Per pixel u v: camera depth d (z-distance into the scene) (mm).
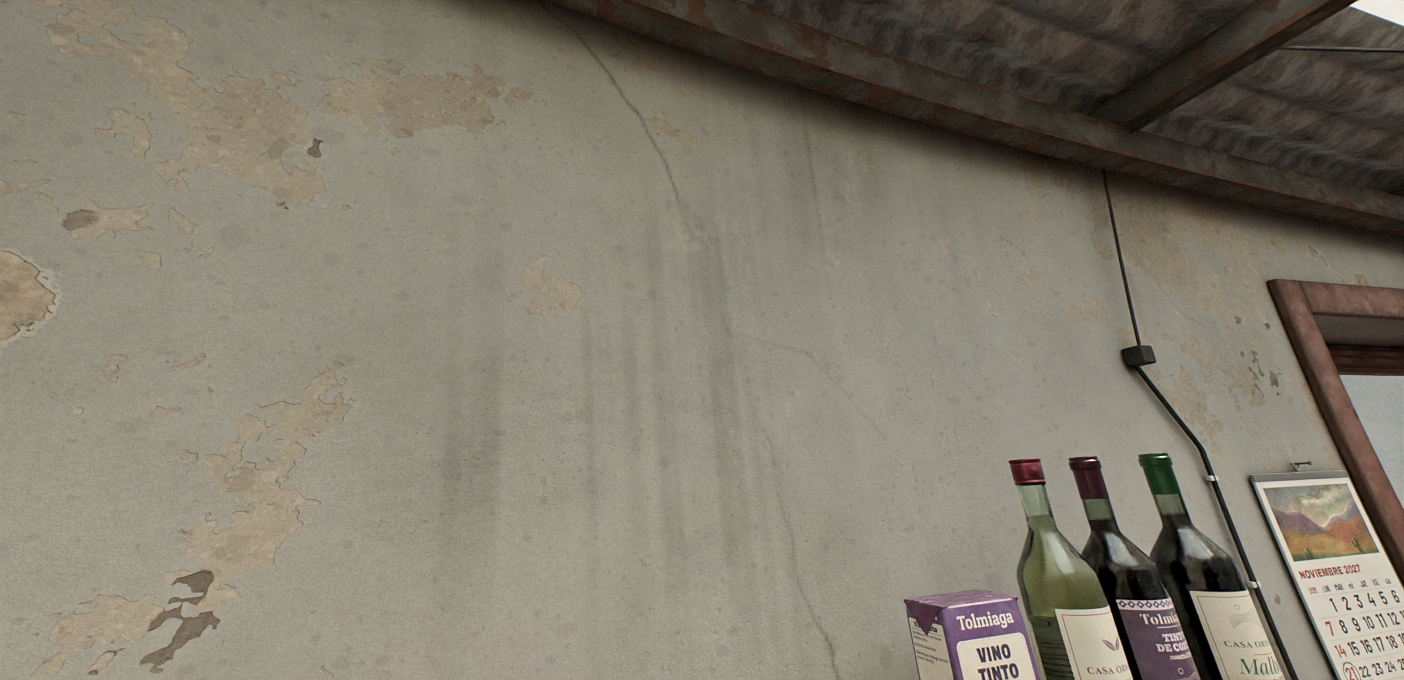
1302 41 1029
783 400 722
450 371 578
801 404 731
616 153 726
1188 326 1105
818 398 744
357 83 625
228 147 563
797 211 820
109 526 466
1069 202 1078
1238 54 942
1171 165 1098
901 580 717
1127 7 932
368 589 508
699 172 770
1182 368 1062
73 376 482
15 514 453
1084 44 997
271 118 584
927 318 862
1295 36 922
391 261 587
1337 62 1094
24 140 514
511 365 602
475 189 641
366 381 549
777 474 690
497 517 559
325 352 544
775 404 716
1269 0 919
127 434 482
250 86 586
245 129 573
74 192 515
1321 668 959
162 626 461
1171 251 1154
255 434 509
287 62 605
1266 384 1139
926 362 836
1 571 444
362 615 502
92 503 466
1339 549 1052
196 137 557
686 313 702
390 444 542
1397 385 2284
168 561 471
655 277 699
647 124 757
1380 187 1474
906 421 791
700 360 691
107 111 539
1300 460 1105
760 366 723
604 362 643
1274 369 1163
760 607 636
